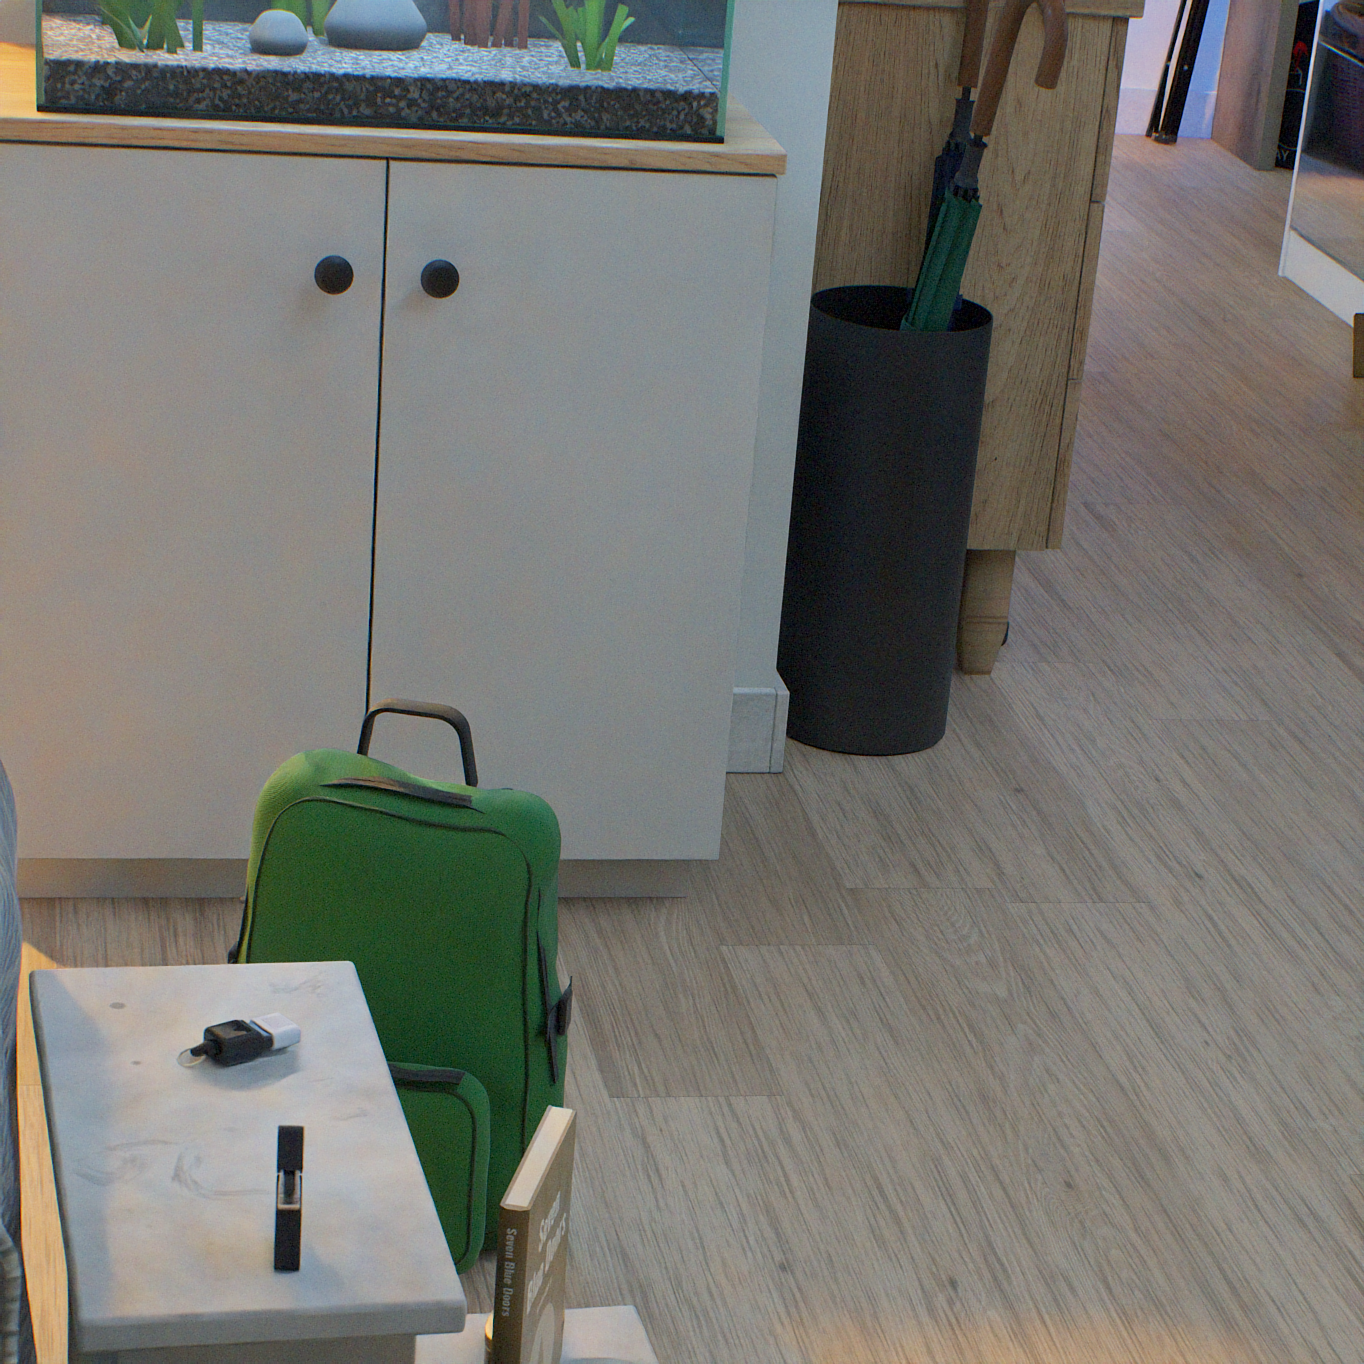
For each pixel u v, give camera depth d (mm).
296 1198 1690
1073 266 3822
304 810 2577
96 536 3074
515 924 2588
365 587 3144
